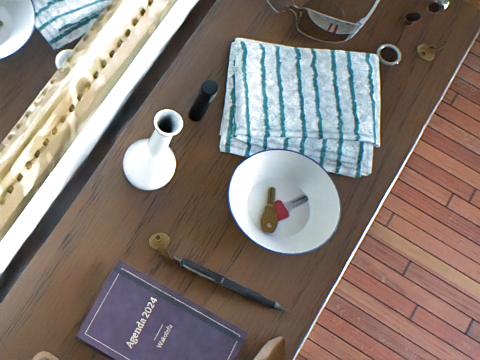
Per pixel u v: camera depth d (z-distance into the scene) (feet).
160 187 3.115
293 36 3.468
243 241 3.144
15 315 3.027
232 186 3.138
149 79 3.620
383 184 3.239
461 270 5.877
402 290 5.817
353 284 5.828
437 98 3.378
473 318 5.755
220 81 3.386
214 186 3.222
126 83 3.105
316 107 3.258
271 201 3.175
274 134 3.220
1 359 2.969
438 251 5.924
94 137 3.180
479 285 5.842
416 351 5.666
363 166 3.236
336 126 3.230
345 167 3.219
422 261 5.896
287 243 3.099
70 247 3.123
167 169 3.041
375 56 3.356
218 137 3.296
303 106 3.259
